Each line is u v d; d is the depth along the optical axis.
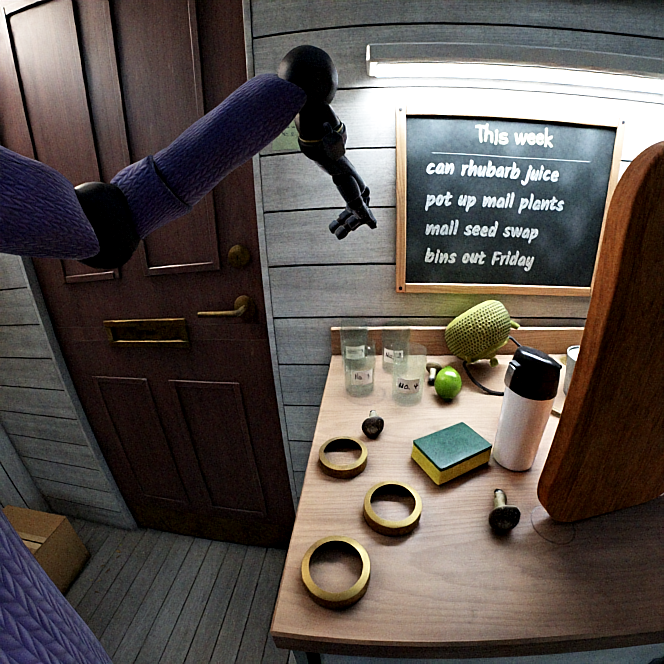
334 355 0.796
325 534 0.346
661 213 0.195
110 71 0.619
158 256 0.790
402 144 0.610
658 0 0.452
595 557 0.280
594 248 0.647
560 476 0.286
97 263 0.293
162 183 0.293
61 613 0.103
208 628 0.916
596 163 0.579
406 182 0.644
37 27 0.581
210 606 0.985
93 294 0.850
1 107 0.657
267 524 1.151
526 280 0.694
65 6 0.563
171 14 0.568
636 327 0.230
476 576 0.284
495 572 0.285
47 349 0.912
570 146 0.574
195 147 0.292
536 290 0.695
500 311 0.598
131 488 1.174
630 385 0.252
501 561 0.295
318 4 0.527
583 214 0.623
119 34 0.586
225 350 0.877
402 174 0.634
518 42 0.519
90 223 0.263
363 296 0.756
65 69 0.618
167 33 0.584
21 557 0.092
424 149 0.614
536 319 0.735
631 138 0.556
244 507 1.127
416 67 0.518
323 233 0.709
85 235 0.255
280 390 0.873
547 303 0.717
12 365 0.960
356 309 0.770
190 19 0.567
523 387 0.367
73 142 0.687
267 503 1.104
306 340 0.811
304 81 0.287
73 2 0.558
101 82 0.629
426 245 0.690
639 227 0.198
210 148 0.296
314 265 0.743
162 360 0.912
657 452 0.294
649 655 0.280
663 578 0.247
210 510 1.160
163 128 0.666
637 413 0.267
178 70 0.614
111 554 1.140
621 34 0.488
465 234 0.672
